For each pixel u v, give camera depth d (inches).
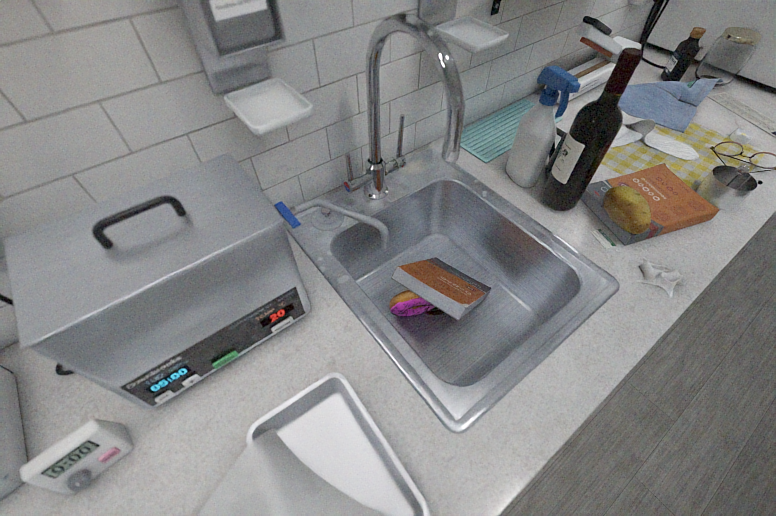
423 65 28.58
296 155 26.57
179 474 18.26
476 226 32.60
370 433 18.75
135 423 19.71
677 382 56.69
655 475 49.00
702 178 32.19
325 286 25.16
